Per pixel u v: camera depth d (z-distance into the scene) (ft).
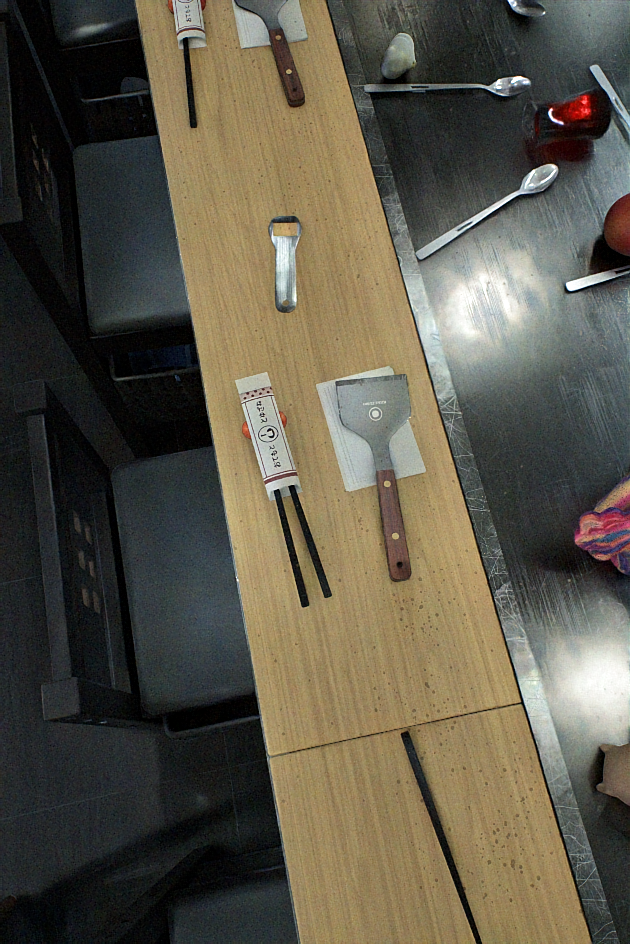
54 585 2.656
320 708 2.327
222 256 2.851
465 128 3.061
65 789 4.873
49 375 5.816
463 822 2.227
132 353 4.761
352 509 2.533
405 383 2.632
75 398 5.755
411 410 2.650
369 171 2.978
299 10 3.225
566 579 2.472
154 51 3.166
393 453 2.584
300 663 2.370
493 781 2.263
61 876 4.716
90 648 2.874
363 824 2.224
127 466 3.692
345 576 2.459
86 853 4.756
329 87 3.110
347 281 2.818
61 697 2.494
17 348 5.889
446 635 2.400
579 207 2.940
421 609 2.426
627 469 2.595
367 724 2.313
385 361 2.711
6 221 3.093
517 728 2.311
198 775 4.900
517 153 3.022
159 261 4.041
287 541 2.450
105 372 4.342
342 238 2.878
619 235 2.734
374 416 2.609
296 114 3.066
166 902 3.168
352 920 2.146
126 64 4.828
